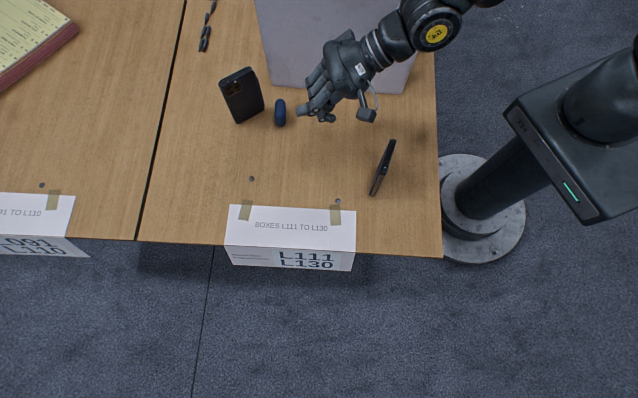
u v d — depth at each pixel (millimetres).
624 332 1425
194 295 1470
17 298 1474
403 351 1402
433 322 1433
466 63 1806
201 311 1451
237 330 1428
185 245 1533
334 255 816
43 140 889
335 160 869
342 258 828
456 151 1660
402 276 1488
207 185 851
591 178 759
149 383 1374
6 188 851
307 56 815
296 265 884
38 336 1429
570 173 775
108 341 1420
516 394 1357
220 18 1001
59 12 962
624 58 708
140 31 988
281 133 892
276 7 692
